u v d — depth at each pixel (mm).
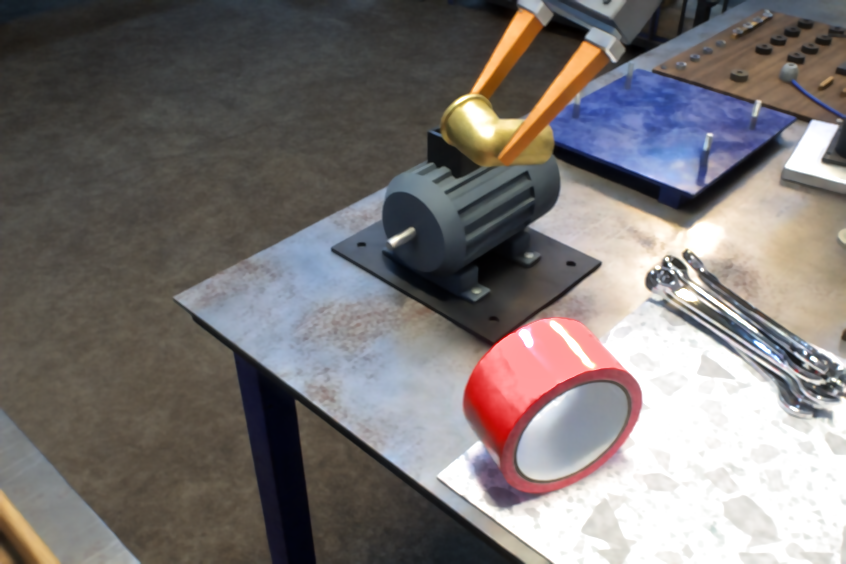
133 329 1960
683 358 714
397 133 2772
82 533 456
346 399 679
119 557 444
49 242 2254
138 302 2043
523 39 615
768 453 629
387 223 777
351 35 3498
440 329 750
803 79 1174
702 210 912
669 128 1014
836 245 857
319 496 1568
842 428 649
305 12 3727
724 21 1389
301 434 1694
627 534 571
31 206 2403
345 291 795
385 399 679
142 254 2208
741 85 1158
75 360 1874
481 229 746
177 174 2552
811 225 887
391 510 1542
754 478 609
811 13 1420
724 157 955
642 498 595
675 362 710
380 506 1550
